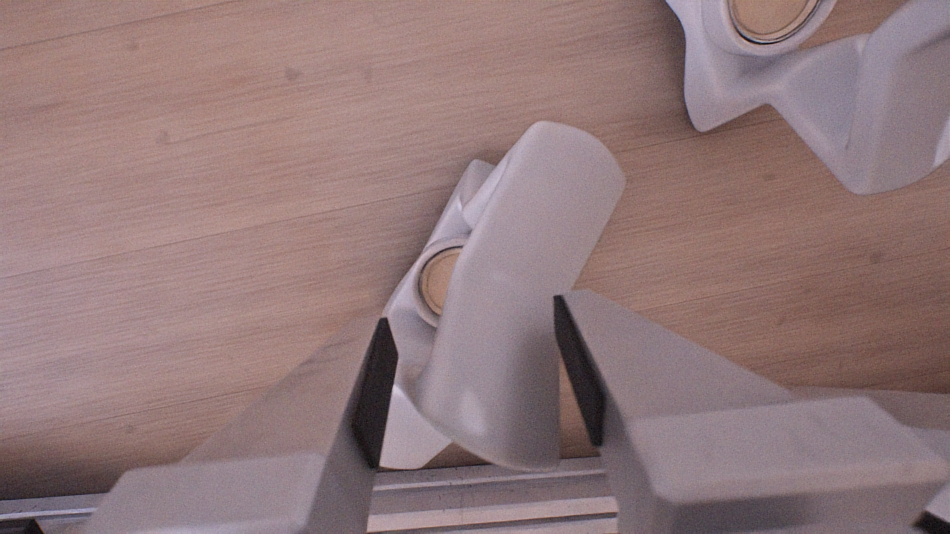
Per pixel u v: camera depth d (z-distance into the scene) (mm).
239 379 210
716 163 185
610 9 160
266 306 196
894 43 90
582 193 106
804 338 225
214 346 202
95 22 150
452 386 78
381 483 231
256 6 151
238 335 201
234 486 53
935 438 70
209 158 170
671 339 72
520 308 100
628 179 185
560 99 171
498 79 166
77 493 230
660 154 182
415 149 174
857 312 221
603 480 235
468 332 88
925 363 238
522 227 103
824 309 219
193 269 187
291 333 202
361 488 70
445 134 173
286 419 68
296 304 197
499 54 163
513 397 82
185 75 158
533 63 165
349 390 72
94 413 211
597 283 204
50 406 208
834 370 235
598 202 108
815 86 121
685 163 184
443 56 162
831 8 126
